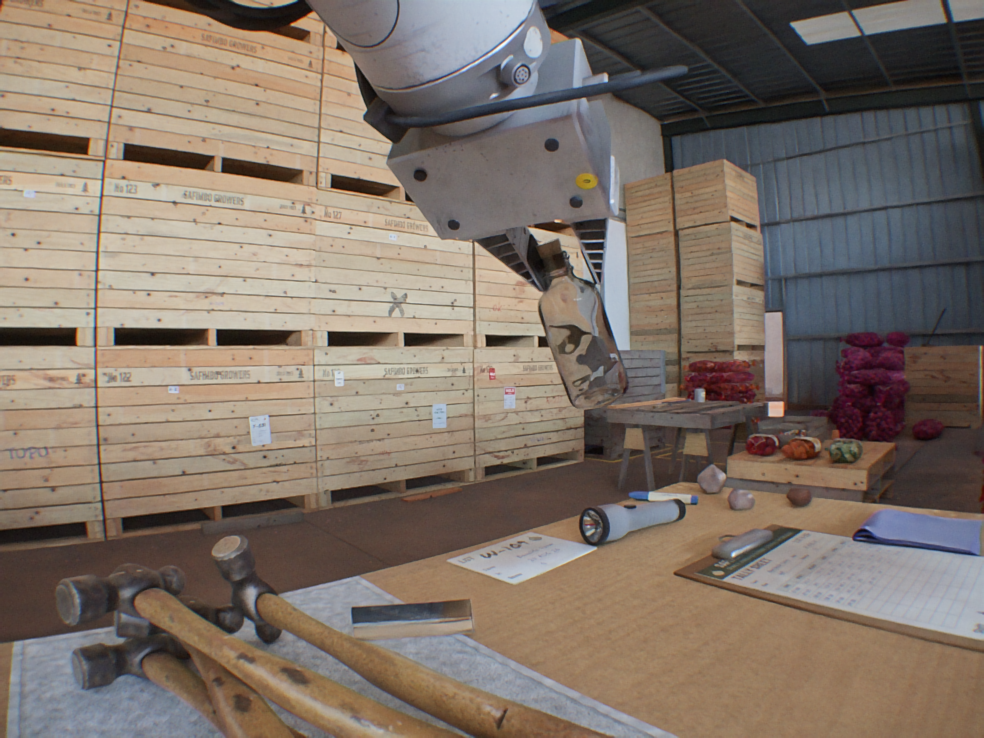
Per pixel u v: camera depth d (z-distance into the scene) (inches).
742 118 476.41
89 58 123.34
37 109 115.58
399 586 22.04
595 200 10.00
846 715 11.46
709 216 425.57
